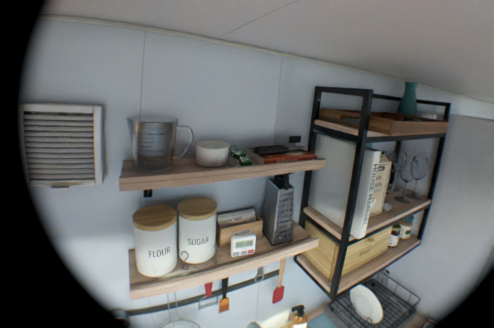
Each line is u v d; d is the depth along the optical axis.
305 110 0.840
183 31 0.566
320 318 1.011
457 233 0.938
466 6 0.243
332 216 0.797
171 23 0.491
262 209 0.803
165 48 0.566
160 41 0.557
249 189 0.762
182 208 0.579
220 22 0.457
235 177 0.555
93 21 0.462
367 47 0.545
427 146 1.092
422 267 1.057
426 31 0.363
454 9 0.260
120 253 0.568
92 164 0.484
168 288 0.479
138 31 0.527
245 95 0.704
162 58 0.566
